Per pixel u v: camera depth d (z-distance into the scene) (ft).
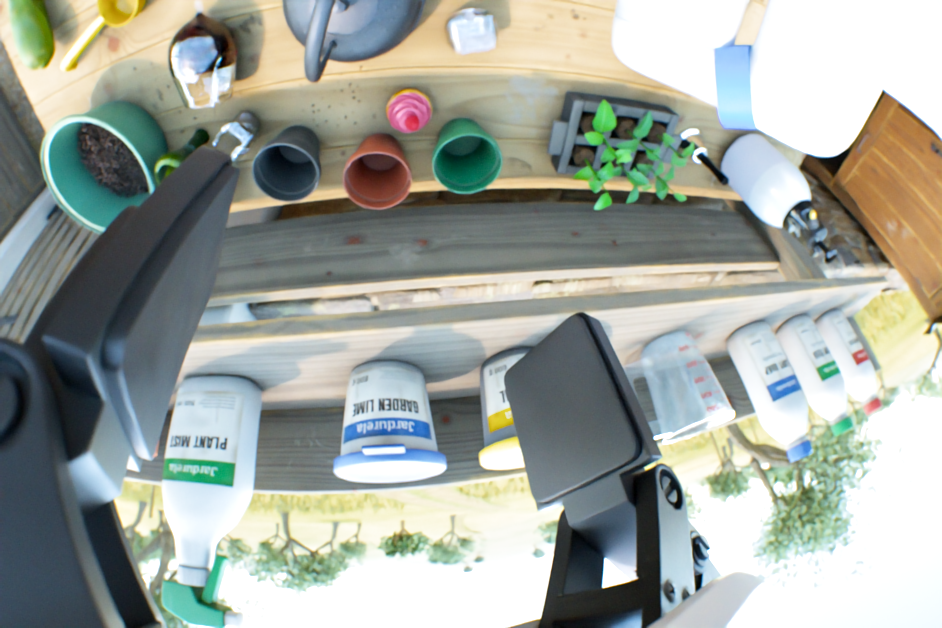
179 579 0.671
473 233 2.067
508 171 1.963
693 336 1.357
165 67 1.062
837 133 0.442
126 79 1.015
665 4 0.519
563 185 2.089
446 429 1.380
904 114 2.272
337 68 1.338
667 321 1.203
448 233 2.054
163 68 1.061
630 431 0.205
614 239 2.130
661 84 1.557
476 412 1.431
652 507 0.180
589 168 1.744
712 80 0.569
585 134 1.544
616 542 0.208
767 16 0.437
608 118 1.513
